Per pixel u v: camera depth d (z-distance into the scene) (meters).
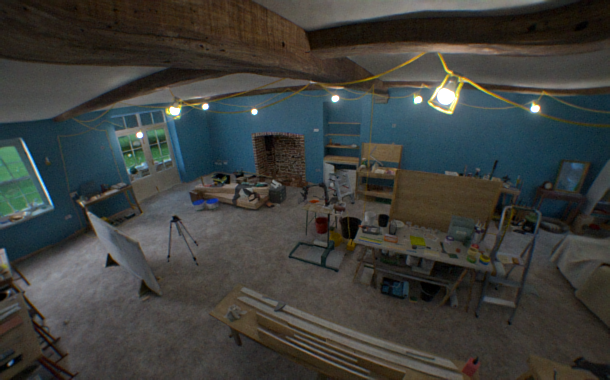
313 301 2.715
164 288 2.955
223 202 5.584
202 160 7.571
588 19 0.527
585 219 3.199
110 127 4.721
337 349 1.531
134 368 1.880
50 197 3.769
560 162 3.424
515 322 2.067
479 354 1.842
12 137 3.092
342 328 1.814
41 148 3.499
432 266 2.659
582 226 3.260
